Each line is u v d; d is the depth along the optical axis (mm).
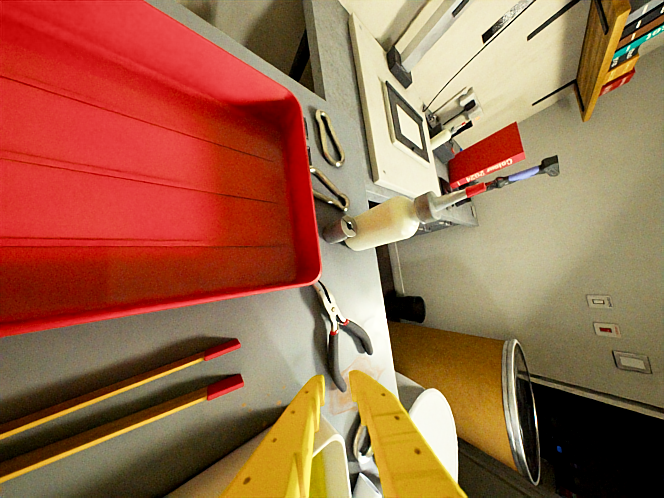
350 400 192
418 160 613
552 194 971
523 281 1080
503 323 1166
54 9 89
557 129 944
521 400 744
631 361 806
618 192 816
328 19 444
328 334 187
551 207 976
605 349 867
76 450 78
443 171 872
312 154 211
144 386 102
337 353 176
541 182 1000
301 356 165
